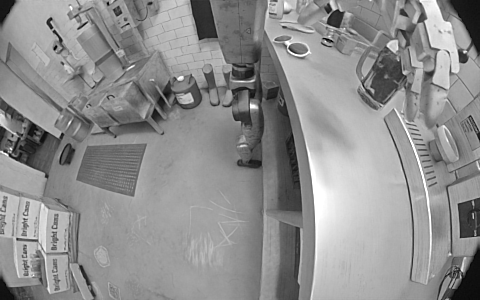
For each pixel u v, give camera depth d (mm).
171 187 1083
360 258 99
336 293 85
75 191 1132
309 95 220
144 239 891
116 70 882
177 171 1142
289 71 256
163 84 1244
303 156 187
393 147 156
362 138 173
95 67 1006
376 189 135
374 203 127
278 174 795
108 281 657
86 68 983
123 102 842
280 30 390
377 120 185
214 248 850
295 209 695
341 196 142
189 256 828
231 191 1031
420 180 93
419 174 96
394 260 77
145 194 1070
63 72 864
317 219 135
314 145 177
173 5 660
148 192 1077
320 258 113
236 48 308
